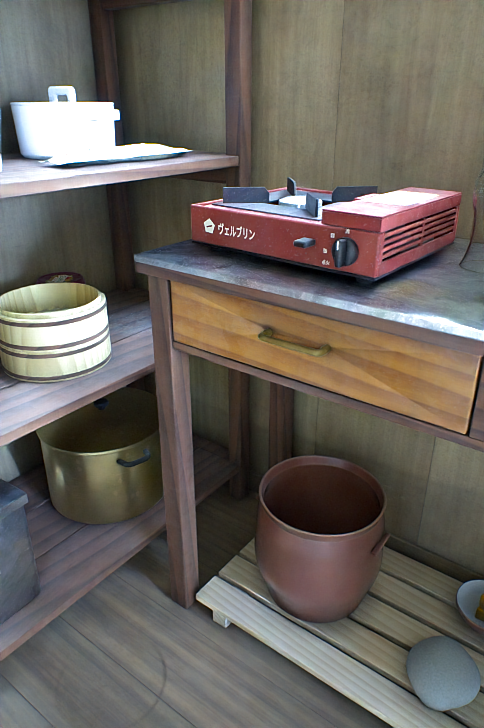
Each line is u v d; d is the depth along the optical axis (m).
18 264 1.366
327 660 1.109
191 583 1.261
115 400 1.427
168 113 1.383
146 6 1.314
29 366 1.072
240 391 1.468
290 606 1.169
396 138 1.072
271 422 1.451
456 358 0.685
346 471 1.275
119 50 1.408
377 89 1.063
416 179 1.076
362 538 1.085
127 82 1.428
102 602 1.293
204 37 1.249
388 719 1.007
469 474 1.223
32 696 1.089
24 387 1.069
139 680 1.120
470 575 1.302
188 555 1.221
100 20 1.325
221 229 0.912
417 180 1.075
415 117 1.039
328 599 1.114
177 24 1.280
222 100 1.277
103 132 1.158
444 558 1.335
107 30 1.345
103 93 1.398
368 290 0.768
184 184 1.430
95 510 1.324
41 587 1.173
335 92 1.113
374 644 1.142
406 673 1.084
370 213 0.749
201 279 0.871
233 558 1.355
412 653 1.065
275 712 1.062
